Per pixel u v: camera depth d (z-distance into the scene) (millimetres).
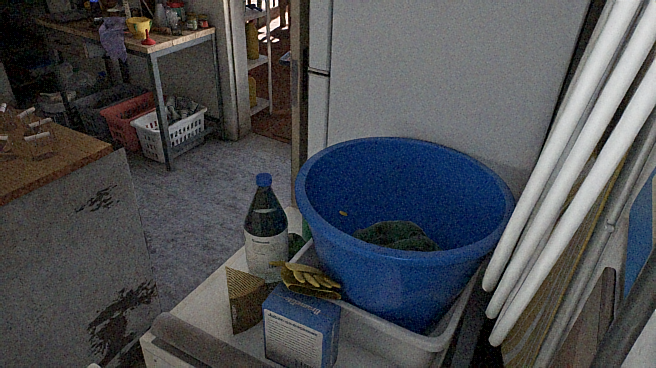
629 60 197
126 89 3772
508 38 949
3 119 1602
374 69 1128
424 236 1059
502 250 299
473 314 1334
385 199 1198
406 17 1031
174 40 2870
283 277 977
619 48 300
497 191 982
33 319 1451
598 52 209
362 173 1161
